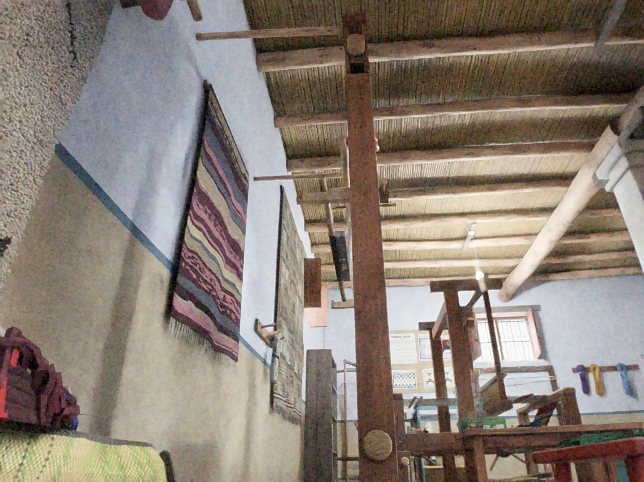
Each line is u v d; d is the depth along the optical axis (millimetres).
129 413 1189
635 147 3007
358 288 1204
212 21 2068
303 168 3990
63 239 962
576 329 6112
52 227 928
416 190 4373
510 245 5566
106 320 1110
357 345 1129
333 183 4396
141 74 1355
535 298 6398
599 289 6343
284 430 3295
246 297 2453
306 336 4739
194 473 1599
